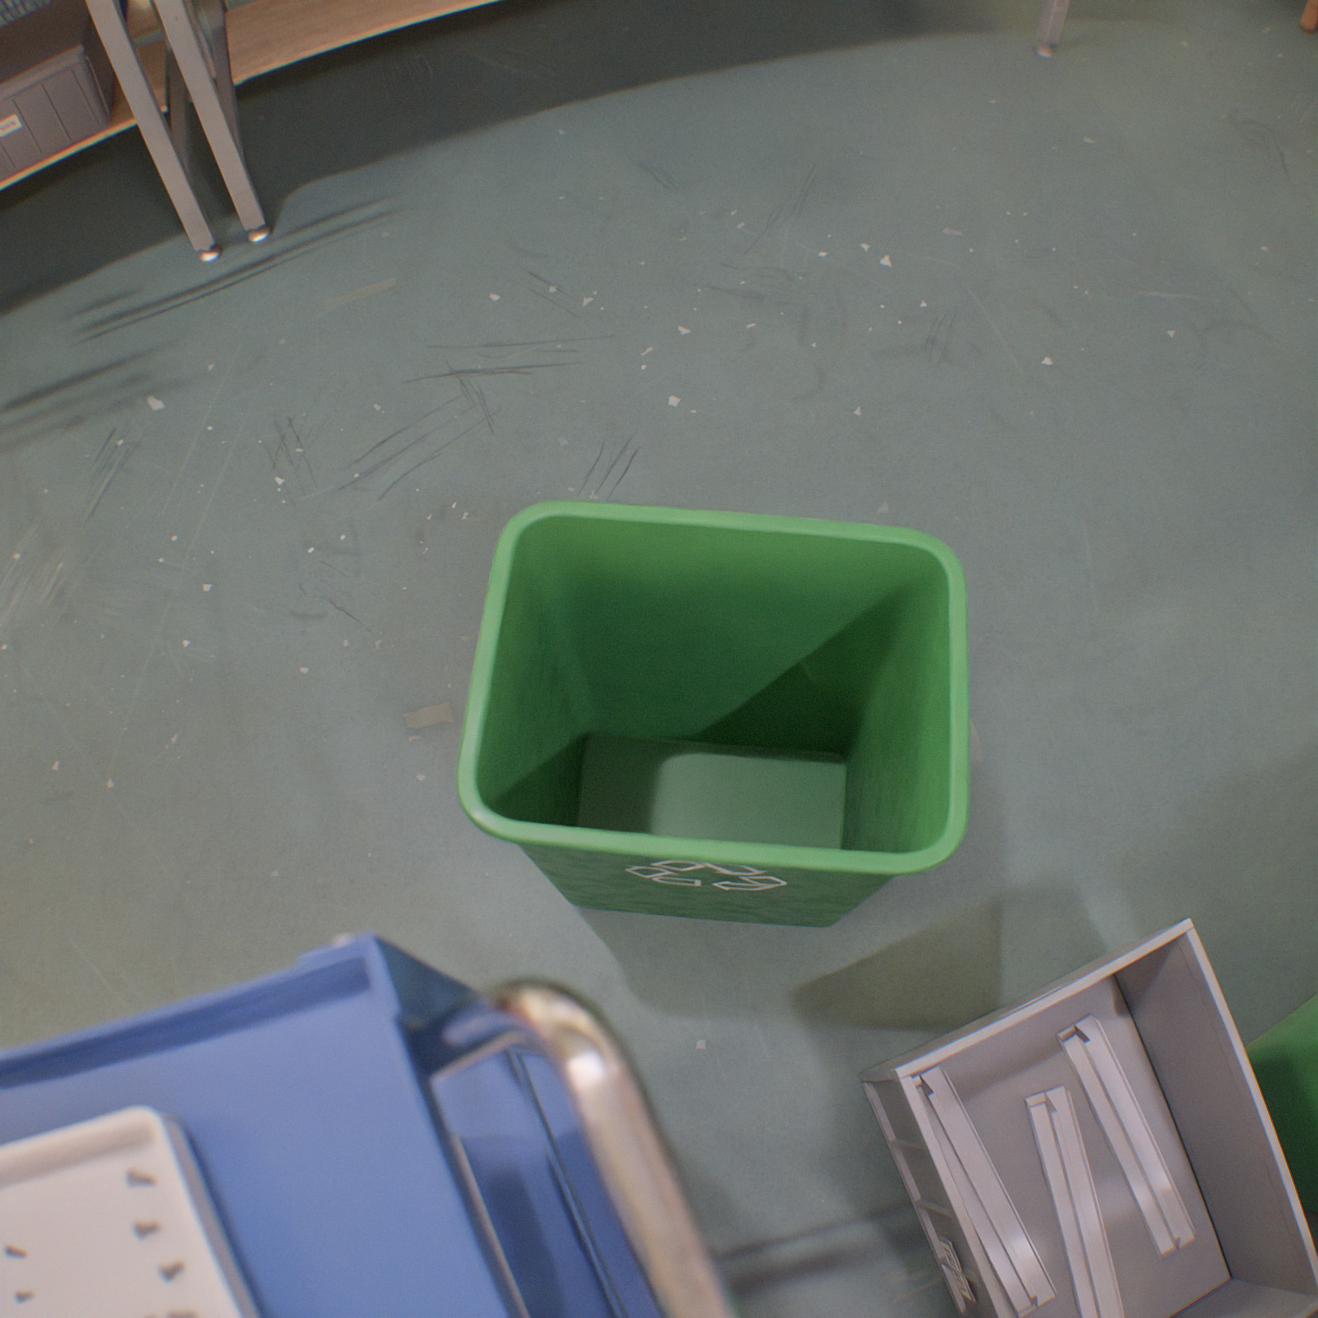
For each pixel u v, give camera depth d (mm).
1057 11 1849
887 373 1586
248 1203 383
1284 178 1835
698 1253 302
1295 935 1213
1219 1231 1035
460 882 1281
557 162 1803
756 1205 1112
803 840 1294
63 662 1412
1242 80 1992
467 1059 383
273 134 1889
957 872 1274
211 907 1265
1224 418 1557
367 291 1681
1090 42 2012
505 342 1623
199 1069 408
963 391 1572
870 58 1945
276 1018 419
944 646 874
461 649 1409
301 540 1484
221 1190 385
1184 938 1004
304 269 1712
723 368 1592
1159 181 1801
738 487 1504
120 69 1298
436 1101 403
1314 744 1324
